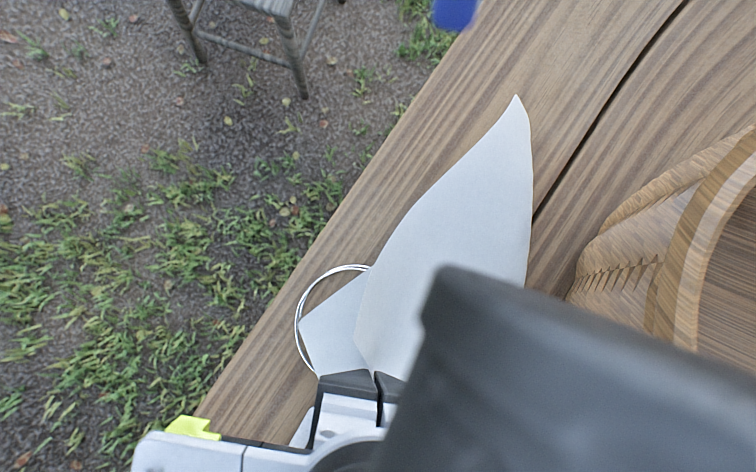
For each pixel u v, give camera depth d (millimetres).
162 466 129
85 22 1075
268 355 289
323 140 1068
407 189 302
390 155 303
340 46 1091
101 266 1008
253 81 1059
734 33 318
